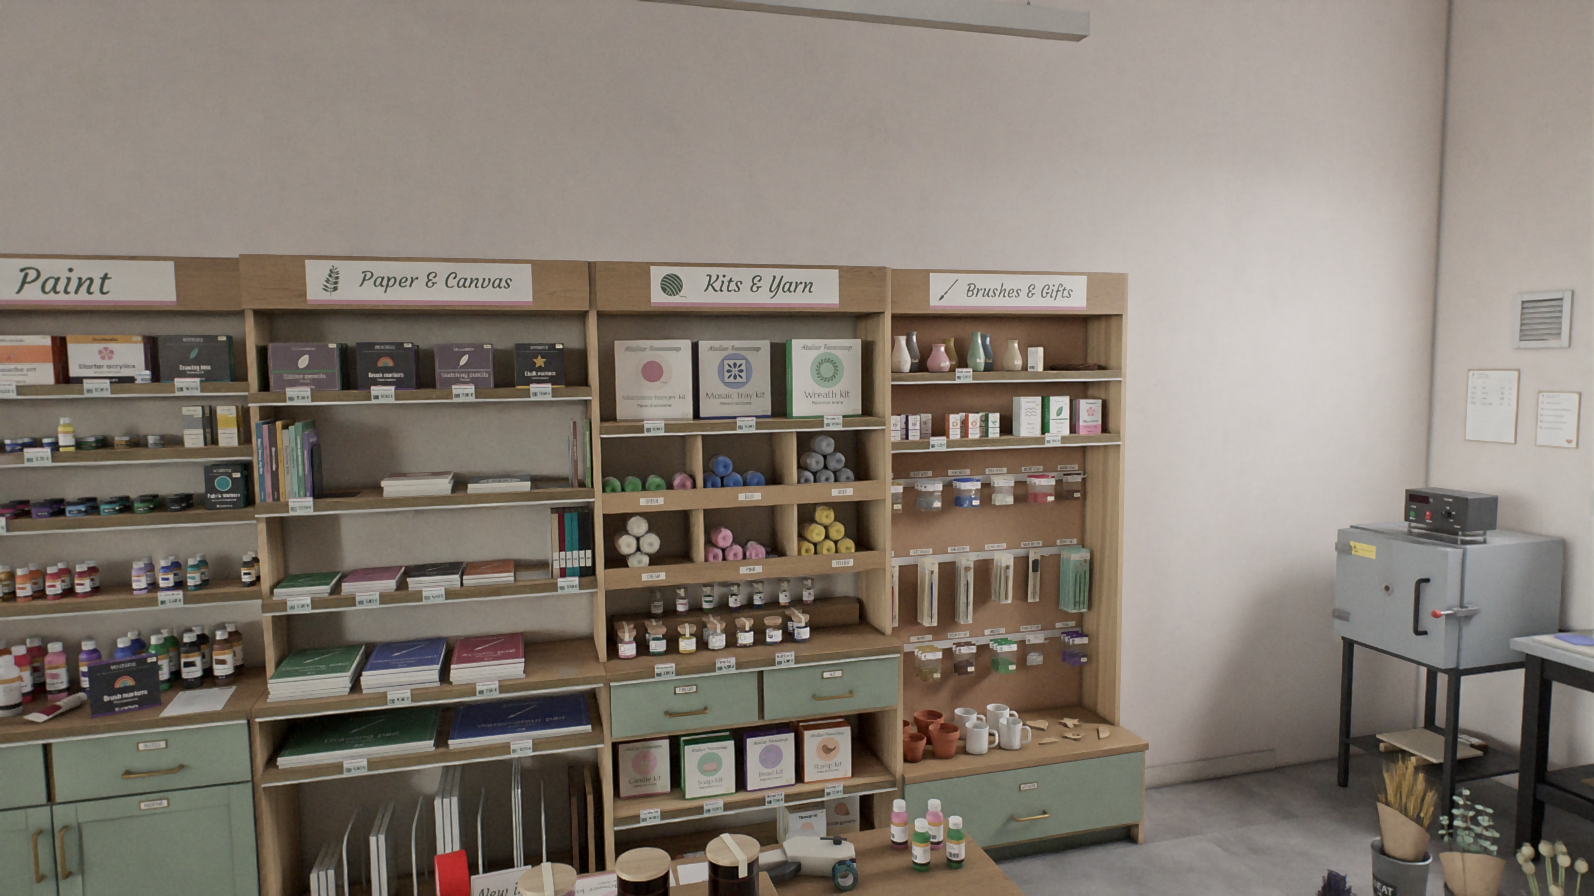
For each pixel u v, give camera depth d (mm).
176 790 2615
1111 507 3624
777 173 3357
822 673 3108
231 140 2885
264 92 2899
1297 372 4046
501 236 3121
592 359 2940
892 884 1822
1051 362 3709
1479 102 3999
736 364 3240
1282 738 4184
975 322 3606
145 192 2834
